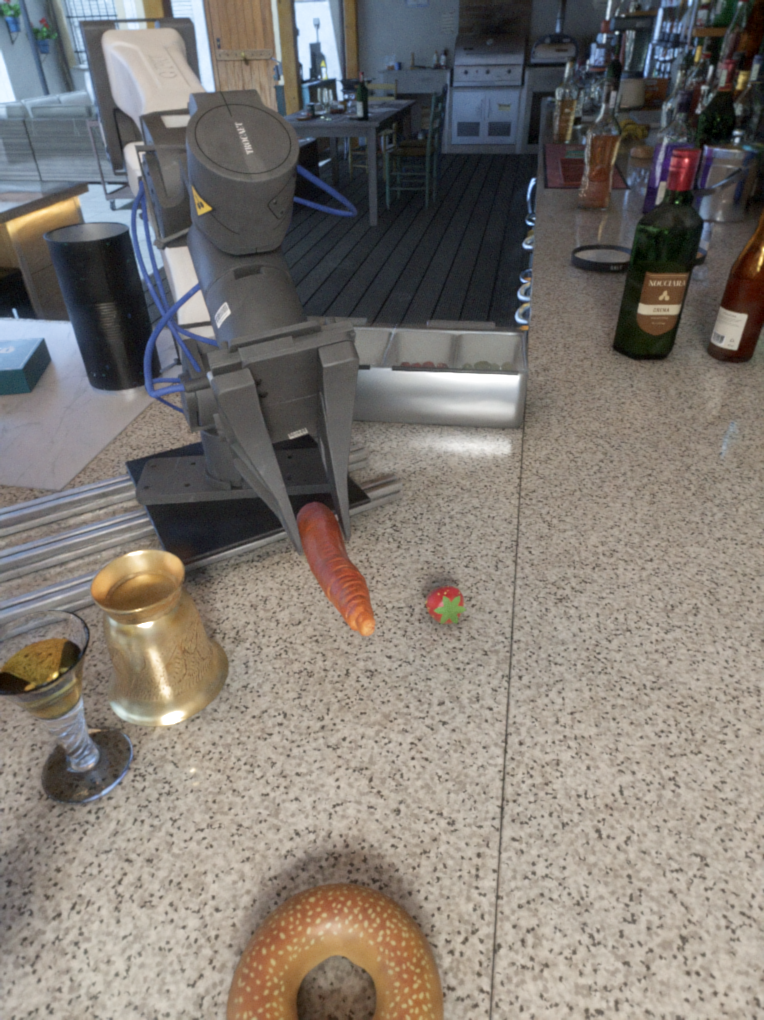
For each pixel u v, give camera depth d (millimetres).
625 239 1471
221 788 427
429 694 483
